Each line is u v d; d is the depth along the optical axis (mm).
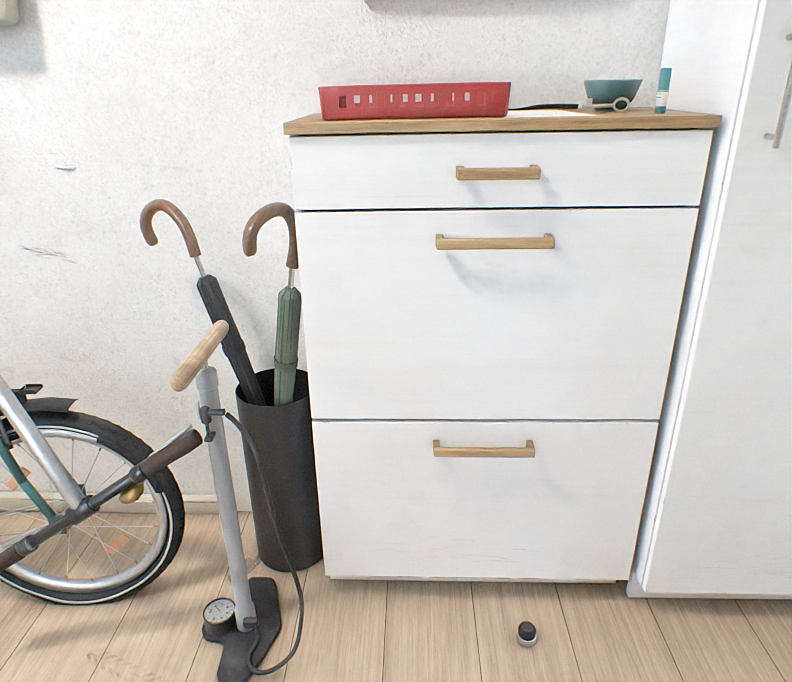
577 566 1232
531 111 1056
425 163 921
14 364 1431
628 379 1055
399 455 1139
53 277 1337
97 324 1379
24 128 1208
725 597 1280
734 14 855
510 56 1120
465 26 1103
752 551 1148
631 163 909
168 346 1394
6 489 1587
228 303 1345
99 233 1291
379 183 937
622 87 981
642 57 1112
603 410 1082
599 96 1003
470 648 1183
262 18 1111
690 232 947
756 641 1182
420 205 948
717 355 986
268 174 1226
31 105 1190
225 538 1123
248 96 1167
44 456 1037
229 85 1160
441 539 1218
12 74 1168
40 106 1190
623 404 1076
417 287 1003
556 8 1085
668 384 1085
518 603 1283
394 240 972
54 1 1113
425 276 994
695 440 1053
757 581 1177
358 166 927
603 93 995
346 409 1103
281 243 1284
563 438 1109
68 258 1317
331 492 1181
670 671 1126
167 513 1271
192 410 1462
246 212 1260
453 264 984
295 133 903
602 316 1010
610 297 996
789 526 1120
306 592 1323
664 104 918
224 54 1139
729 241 910
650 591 1198
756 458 1063
